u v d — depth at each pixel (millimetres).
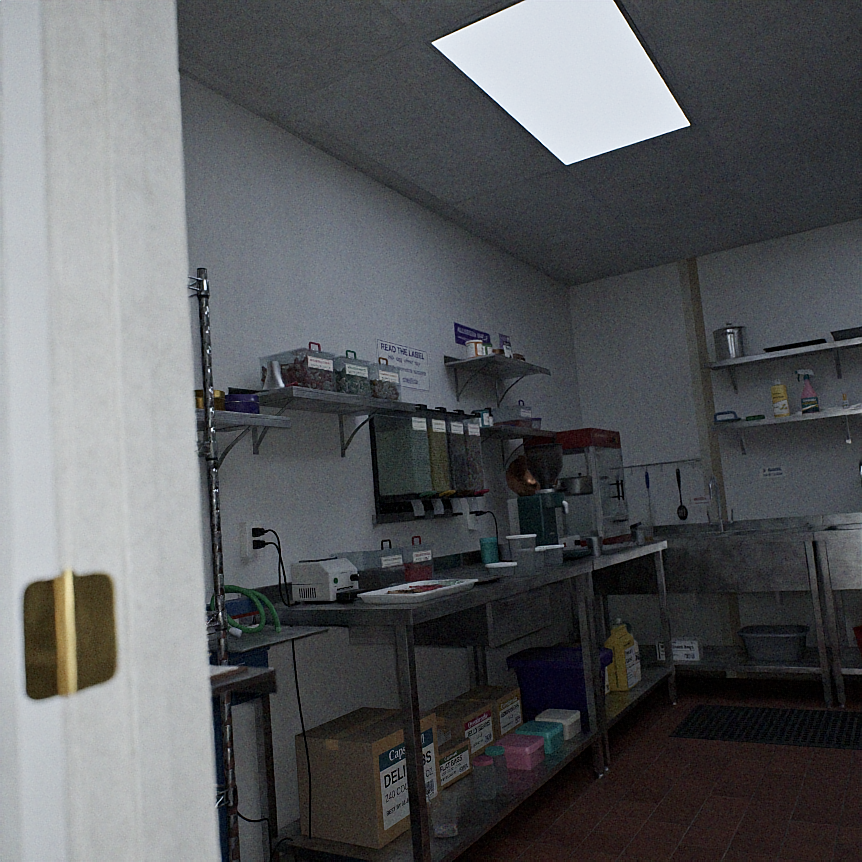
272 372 2475
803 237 4649
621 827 2711
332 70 2601
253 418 2225
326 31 2390
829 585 3961
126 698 620
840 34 2622
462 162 3373
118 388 641
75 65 653
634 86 2856
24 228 591
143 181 687
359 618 2201
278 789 2505
